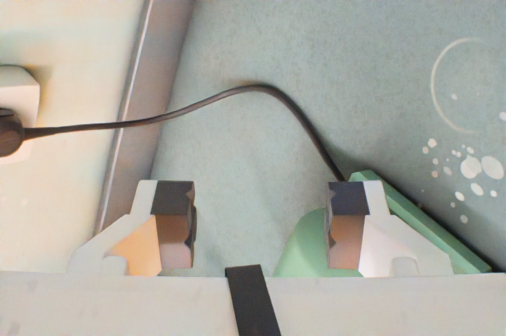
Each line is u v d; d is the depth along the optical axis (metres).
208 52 0.694
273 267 0.664
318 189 0.608
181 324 0.116
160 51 0.704
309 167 0.613
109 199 0.772
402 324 0.115
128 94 0.708
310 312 0.118
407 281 0.125
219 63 0.684
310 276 0.424
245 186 0.679
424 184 0.524
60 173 0.719
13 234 0.716
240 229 0.693
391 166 0.546
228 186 0.698
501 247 0.479
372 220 0.155
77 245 0.798
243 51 0.656
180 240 0.163
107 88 0.702
